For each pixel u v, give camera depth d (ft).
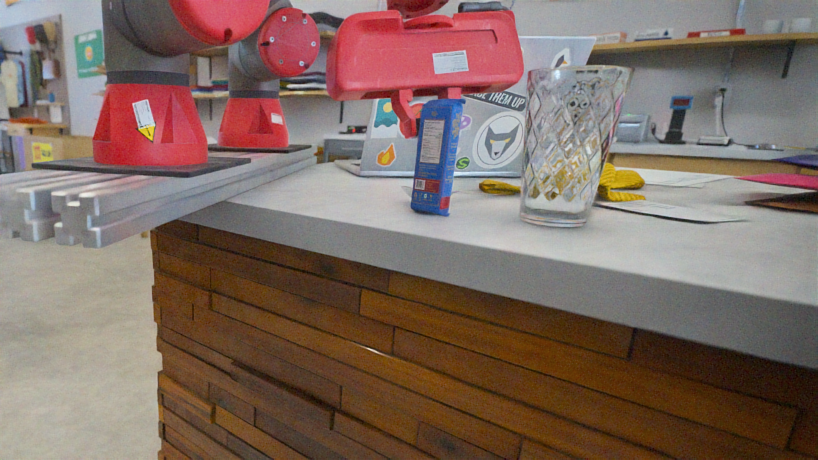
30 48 21.208
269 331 2.008
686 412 1.126
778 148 6.445
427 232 1.449
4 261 11.481
